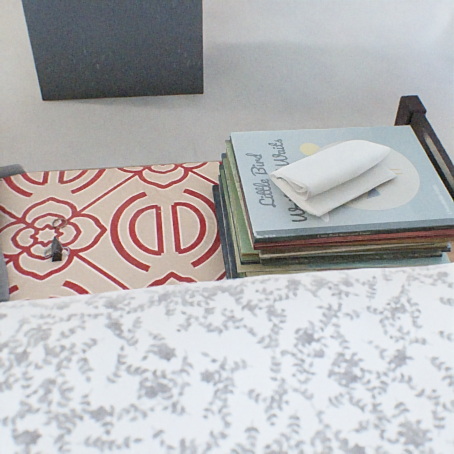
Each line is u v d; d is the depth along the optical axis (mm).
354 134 953
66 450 367
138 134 1551
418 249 852
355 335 444
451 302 471
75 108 1615
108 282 880
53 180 1033
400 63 1855
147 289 492
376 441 387
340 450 381
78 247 923
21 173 1042
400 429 395
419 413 403
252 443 380
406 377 422
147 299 470
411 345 440
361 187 850
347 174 832
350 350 435
